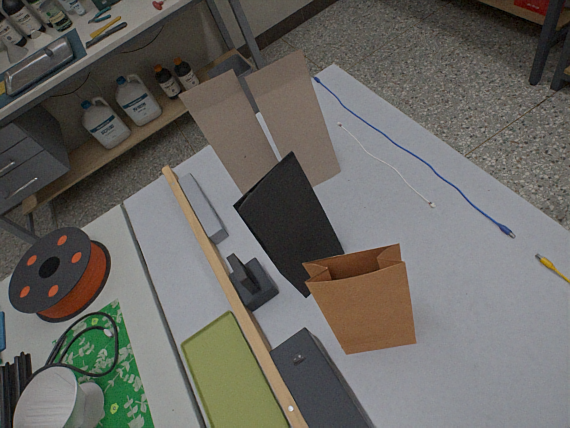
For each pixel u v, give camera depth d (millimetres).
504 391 513
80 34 1677
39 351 781
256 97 626
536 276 578
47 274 831
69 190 2354
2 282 925
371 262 441
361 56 2207
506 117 1686
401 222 693
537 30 1907
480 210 656
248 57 2540
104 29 1618
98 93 2220
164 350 697
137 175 2235
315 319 644
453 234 652
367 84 2066
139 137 2138
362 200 743
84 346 753
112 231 906
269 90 625
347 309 464
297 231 563
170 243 831
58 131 2021
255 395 604
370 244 688
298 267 608
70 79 1586
